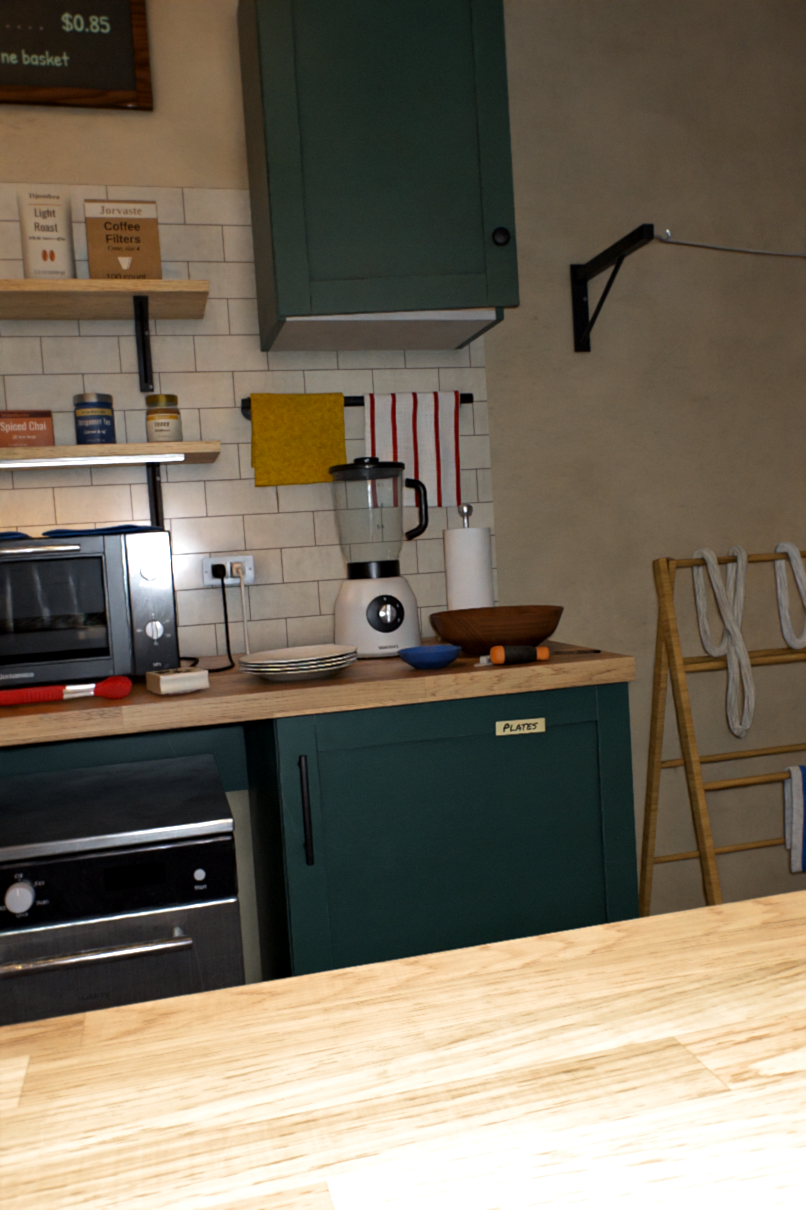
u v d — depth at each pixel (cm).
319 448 203.3
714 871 192.0
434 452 209.4
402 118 179.2
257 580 210.4
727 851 227.3
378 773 155.3
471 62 179.4
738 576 204.2
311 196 179.1
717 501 237.1
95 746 200.4
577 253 225.2
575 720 162.6
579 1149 32.8
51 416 185.5
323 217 179.4
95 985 148.2
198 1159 33.5
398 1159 32.8
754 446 239.0
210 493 207.1
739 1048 38.5
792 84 237.1
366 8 177.7
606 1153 32.5
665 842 237.8
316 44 177.6
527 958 48.0
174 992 151.2
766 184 236.6
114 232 187.5
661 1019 41.1
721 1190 30.3
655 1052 38.6
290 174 177.9
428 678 153.8
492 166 179.9
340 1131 34.6
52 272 184.8
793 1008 41.4
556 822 163.4
